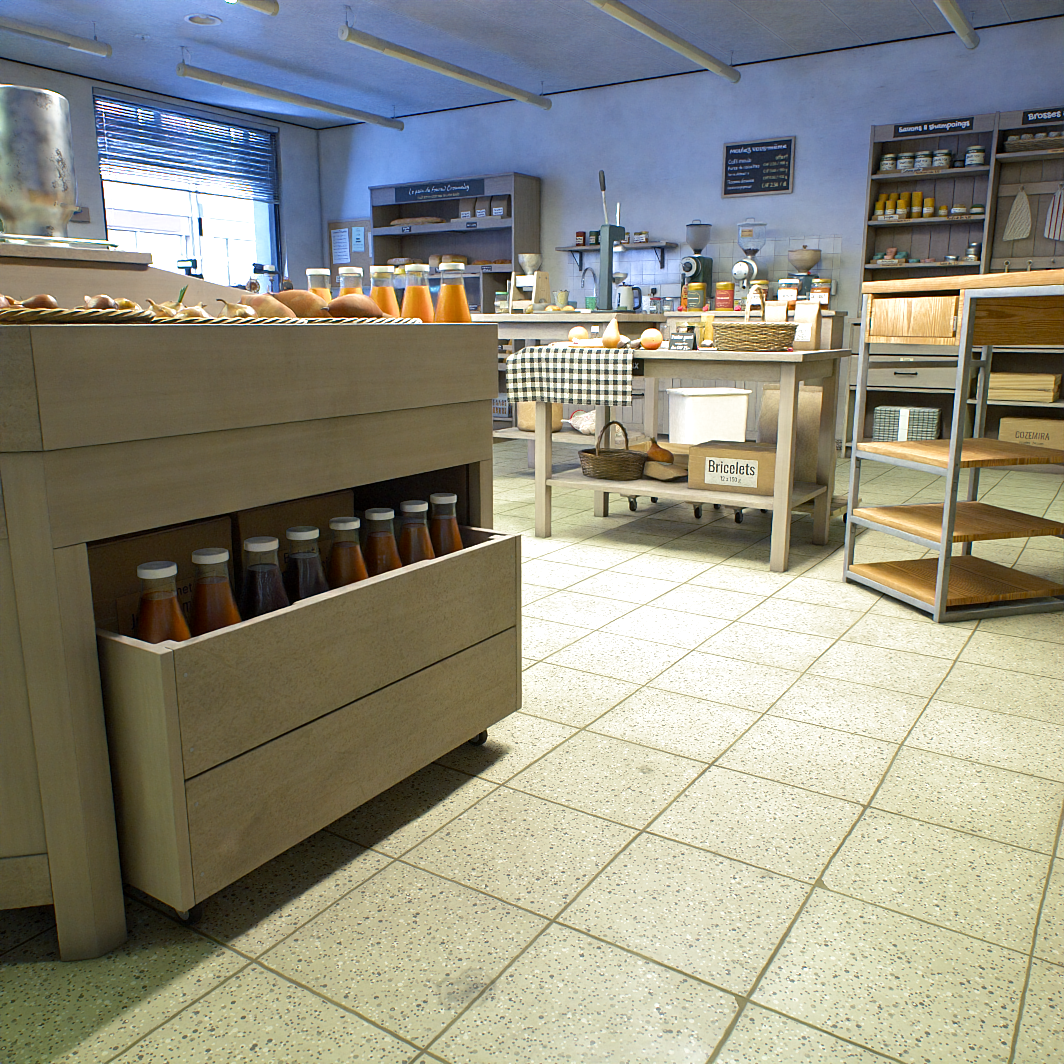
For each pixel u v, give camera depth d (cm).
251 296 173.4
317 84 686.1
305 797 145.0
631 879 148.9
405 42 582.7
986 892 145.5
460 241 781.4
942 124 552.0
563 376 358.6
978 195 567.5
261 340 139.8
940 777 182.2
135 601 146.0
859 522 308.2
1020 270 562.6
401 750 163.5
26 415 112.9
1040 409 570.3
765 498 338.3
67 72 654.2
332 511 181.6
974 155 548.7
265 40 578.5
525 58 618.3
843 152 608.1
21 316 115.6
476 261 743.3
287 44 586.8
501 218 721.1
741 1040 115.6
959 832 162.6
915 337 276.5
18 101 178.0
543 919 139.0
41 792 124.1
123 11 524.2
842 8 519.5
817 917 139.4
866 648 253.9
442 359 175.7
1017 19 538.5
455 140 769.4
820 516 368.5
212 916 139.7
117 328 120.3
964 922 138.3
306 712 143.0
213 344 132.8
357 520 162.9
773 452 339.9
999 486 502.1
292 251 840.9
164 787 124.7
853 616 281.4
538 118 724.3
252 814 136.3
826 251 625.0
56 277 175.4
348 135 829.8
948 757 190.5
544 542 375.5
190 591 154.8
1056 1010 120.6
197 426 132.2
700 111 654.4
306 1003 121.9
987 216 547.6
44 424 113.8
